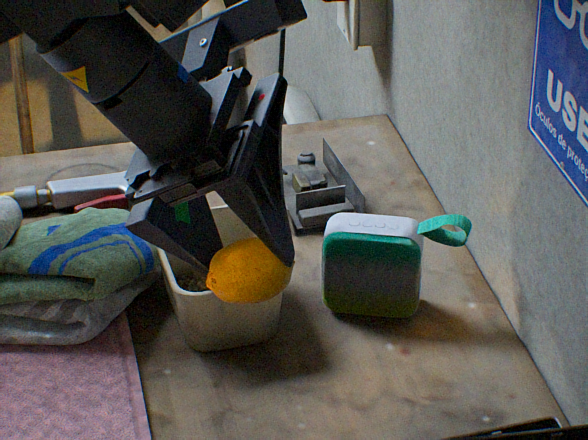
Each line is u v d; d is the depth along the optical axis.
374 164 1.419
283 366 1.135
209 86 0.878
